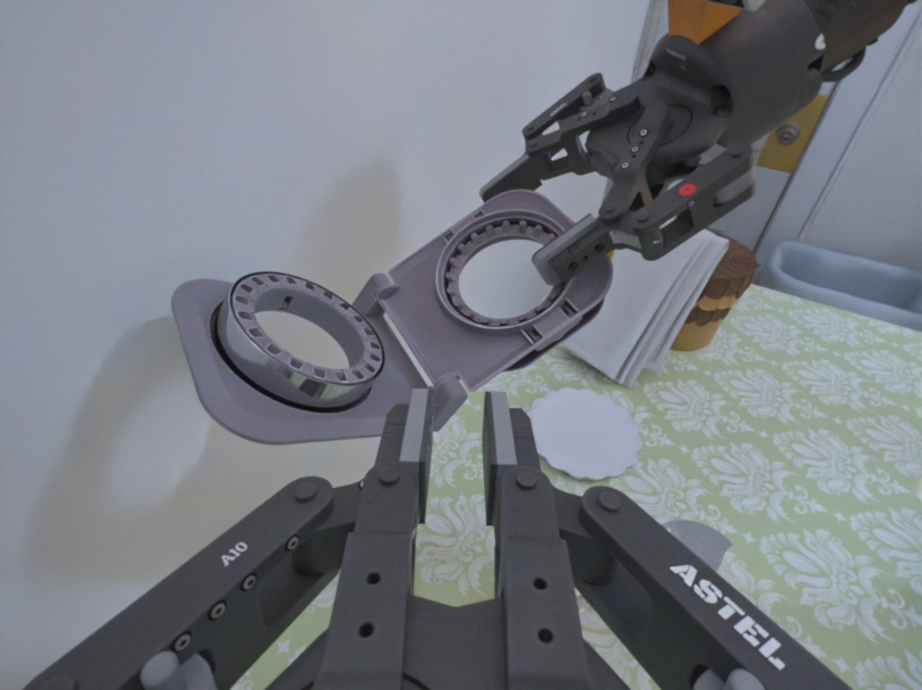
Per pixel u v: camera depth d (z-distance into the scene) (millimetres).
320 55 267
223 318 194
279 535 95
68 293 202
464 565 474
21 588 231
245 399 182
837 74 237
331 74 278
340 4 266
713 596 86
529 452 128
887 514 536
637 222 216
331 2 260
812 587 469
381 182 352
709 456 591
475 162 462
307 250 313
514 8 421
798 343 776
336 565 109
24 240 183
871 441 619
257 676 396
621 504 106
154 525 287
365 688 64
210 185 239
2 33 158
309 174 291
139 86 197
